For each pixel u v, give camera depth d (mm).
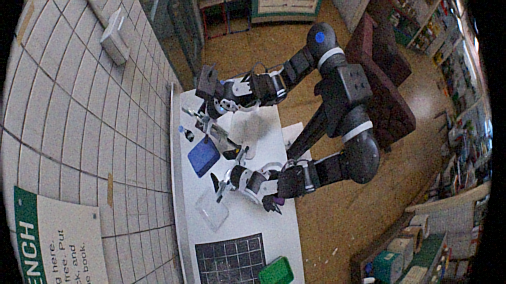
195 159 619
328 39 381
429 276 387
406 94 1778
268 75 507
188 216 614
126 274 230
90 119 204
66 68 124
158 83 561
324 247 1328
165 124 605
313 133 605
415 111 1703
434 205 767
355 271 1156
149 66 485
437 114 1646
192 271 548
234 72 1776
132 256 272
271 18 1821
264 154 674
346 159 362
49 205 75
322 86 423
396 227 1184
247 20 1993
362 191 1441
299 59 463
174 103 657
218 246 584
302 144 736
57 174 106
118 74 304
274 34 1924
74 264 98
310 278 1259
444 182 854
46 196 73
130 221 300
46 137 84
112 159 271
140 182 379
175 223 523
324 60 392
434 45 1748
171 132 604
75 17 120
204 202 629
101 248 178
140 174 385
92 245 156
